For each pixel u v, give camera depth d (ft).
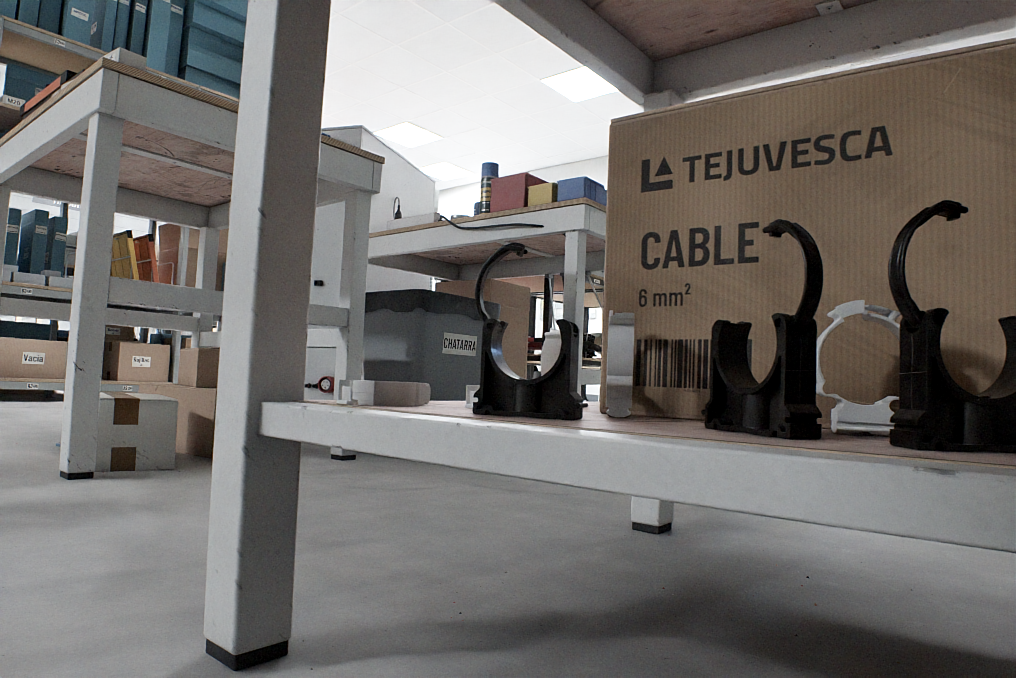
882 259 1.353
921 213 0.984
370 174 5.664
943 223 1.291
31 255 11.507
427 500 3.931
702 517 3.755
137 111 4.185
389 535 3.022
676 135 1.647
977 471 0.710
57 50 11.516
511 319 9.833
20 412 8.618
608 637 1.904
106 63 4.023
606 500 4.195
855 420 1.207
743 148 1.544
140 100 4.198
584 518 3.604
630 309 1.687
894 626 2.053
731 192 1.554
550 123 23.407
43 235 11.653
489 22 16.852
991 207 1.244
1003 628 2.043
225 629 1.585
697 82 3.409
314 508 3.538
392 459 5.777
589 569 2.609
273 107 1.646
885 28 2.850
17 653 1.570
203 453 5.302
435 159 27.853
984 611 2.210
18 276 10.678
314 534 2.968
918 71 1.335
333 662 1.652
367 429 1.349
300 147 1.707
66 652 1.600
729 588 2.419
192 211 7.414
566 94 20.897
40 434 6.242
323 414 1.447
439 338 6.180
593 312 26.223
